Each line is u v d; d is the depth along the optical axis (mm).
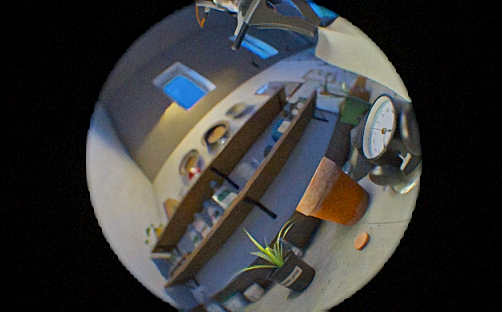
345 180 148
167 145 1252
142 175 1047
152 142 1178
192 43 1385
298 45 2372
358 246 74
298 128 556
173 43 1219
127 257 200
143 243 397
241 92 1425
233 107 1163
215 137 1004
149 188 1002
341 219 138
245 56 1711
